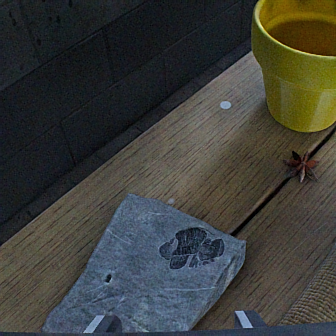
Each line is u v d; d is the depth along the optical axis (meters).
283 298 0.303
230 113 0.410
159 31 1.350
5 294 0.318
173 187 0.366
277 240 0.331
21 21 0.991
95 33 1.182
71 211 0.358
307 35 0.392
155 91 1.502
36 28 1.031
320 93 0.338
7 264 0.333
